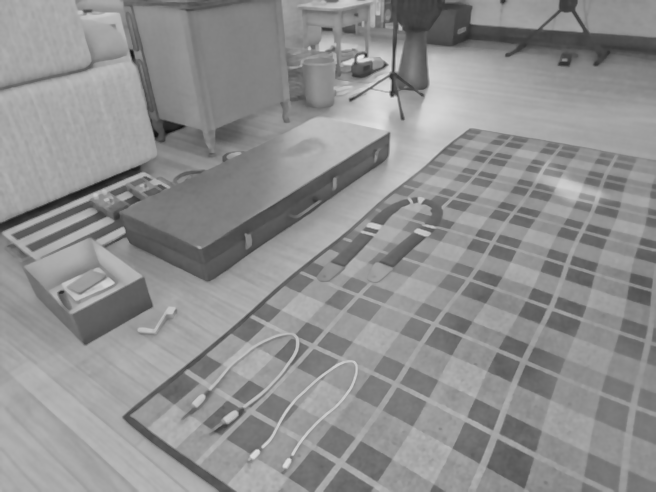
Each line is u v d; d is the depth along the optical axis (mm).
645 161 1944
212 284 1346
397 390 1011
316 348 1120
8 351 1148
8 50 1428
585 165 1928
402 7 2648
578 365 1055
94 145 1740
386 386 1021
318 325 1185
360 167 1870
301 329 1175
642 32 3505
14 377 1078
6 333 1201
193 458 893
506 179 1841
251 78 2170
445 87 2951
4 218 1562
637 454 874
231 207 1467
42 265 1301
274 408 982
